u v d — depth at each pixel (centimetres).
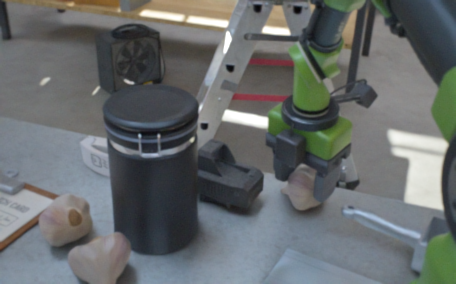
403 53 370.4
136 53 307.1
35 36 384.3
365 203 79.0
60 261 67.7
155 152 62.2
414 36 37.8
